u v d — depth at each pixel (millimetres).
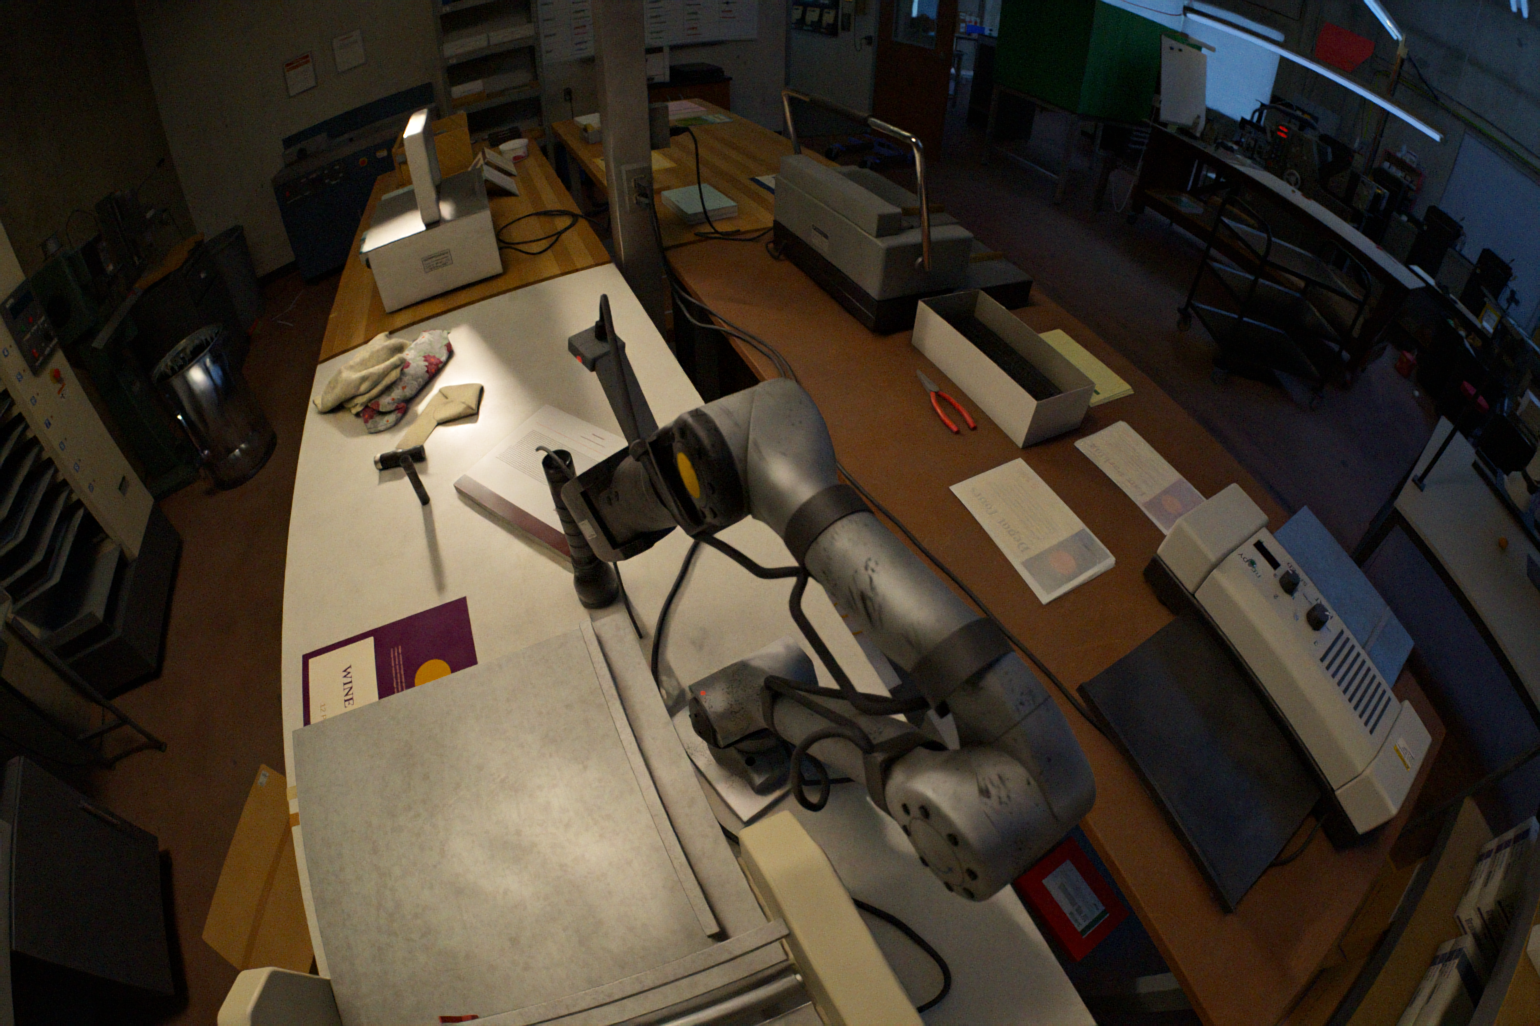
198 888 1103
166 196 2384
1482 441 1968
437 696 535
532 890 429
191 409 1802
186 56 1919
